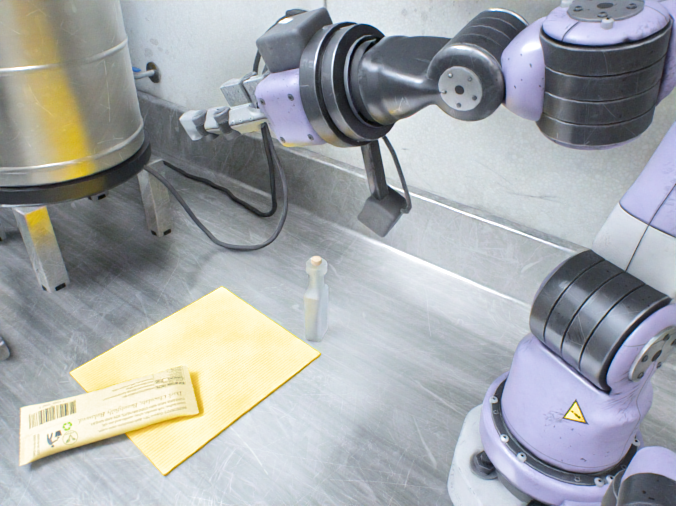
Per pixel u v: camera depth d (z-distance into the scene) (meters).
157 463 0.495
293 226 0.842
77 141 0.632
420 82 0.257
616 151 0.581
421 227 0.746
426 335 0.647
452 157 0.707
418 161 0.742
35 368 0.589
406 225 0.761
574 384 0.370
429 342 0.637
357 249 0.794
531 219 0.677
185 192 0.924
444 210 0.710
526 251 0.662
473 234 0.698
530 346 0.401
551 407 0.379
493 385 0.454
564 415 0.371
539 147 0.630
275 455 0.508
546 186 0.646
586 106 0.219
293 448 0.514
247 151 0.902
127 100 0.681
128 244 0.790
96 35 0.607
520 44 0.229
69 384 0.572
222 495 0.474
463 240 0.712
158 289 0.706
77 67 0.599
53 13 0.559
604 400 0.356
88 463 0.496
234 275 0.735
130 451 0.507
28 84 0.576
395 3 0.662
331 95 0.285
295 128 0.317
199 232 0.822
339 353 0.619
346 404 0.559
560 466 0.384
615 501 0.202
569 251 0.628
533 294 0.682
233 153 0.927
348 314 0.675
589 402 0.361
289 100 0.303
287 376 0.585
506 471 0.404
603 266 0.349
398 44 0.283
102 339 0.628
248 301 0.691
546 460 0.388
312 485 0.483
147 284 0.714
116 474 0.488
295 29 0.290
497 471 0.442
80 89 0.610
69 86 0.600
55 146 0.620
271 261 0.764
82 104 0.619
